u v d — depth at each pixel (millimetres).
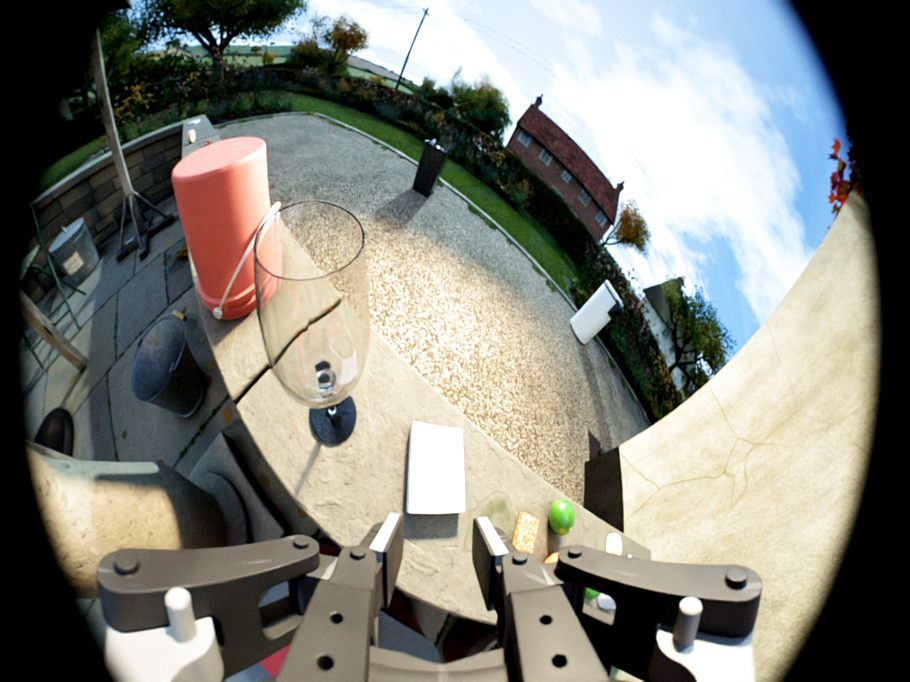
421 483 222
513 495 283
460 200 2577
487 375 1056
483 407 931
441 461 250
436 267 1354
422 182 1918
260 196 159
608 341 2864
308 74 4652
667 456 502
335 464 196
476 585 179
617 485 724
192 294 423
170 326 213
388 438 249
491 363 1120
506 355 1227
